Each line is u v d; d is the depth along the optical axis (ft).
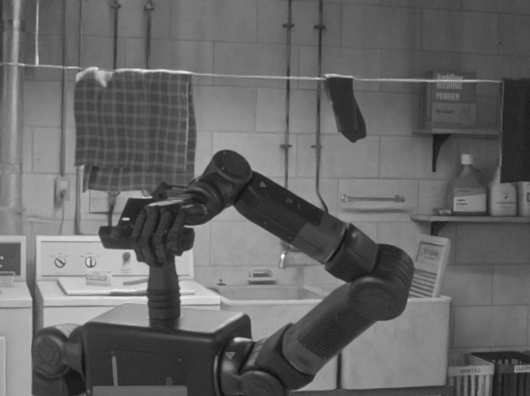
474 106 17.447
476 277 18.219
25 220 16.405
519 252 18.399
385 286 5.790
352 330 6.095
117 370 6.873
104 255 16.089
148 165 11.379
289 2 17.115
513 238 18.362
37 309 15.375
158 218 5.303
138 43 16.722
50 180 16.467
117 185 11.372
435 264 16.525
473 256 18.195
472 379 16.831
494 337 18.336
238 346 6.666
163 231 5.232
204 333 6.629
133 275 16.114
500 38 18.184
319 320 6.148
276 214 5.753
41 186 16.437
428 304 15.799
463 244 18.143
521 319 18.447
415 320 15.766
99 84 11.154
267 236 17.322
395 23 17.724
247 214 5.808
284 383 6.496
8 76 15.922
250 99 17.181
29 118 16.358
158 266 5.309
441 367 15.914
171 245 5.254
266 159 17.276
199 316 6.976
